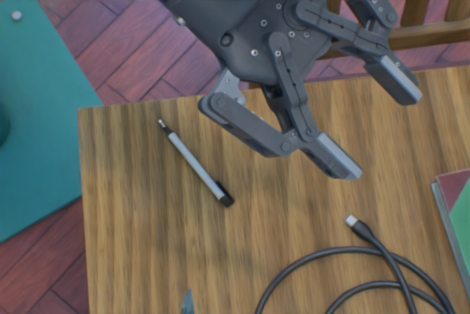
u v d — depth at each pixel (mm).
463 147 990
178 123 998
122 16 1884
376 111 1004
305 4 560
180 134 993
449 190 943
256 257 945
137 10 1890
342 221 960
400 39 1232
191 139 991
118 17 1884
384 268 942
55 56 1836
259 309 920
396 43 1239
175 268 941
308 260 939
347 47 600
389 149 989
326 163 575
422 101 1009
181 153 981
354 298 931
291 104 558
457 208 936
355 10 603
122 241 950
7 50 1840
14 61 1831
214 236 953
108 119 999
